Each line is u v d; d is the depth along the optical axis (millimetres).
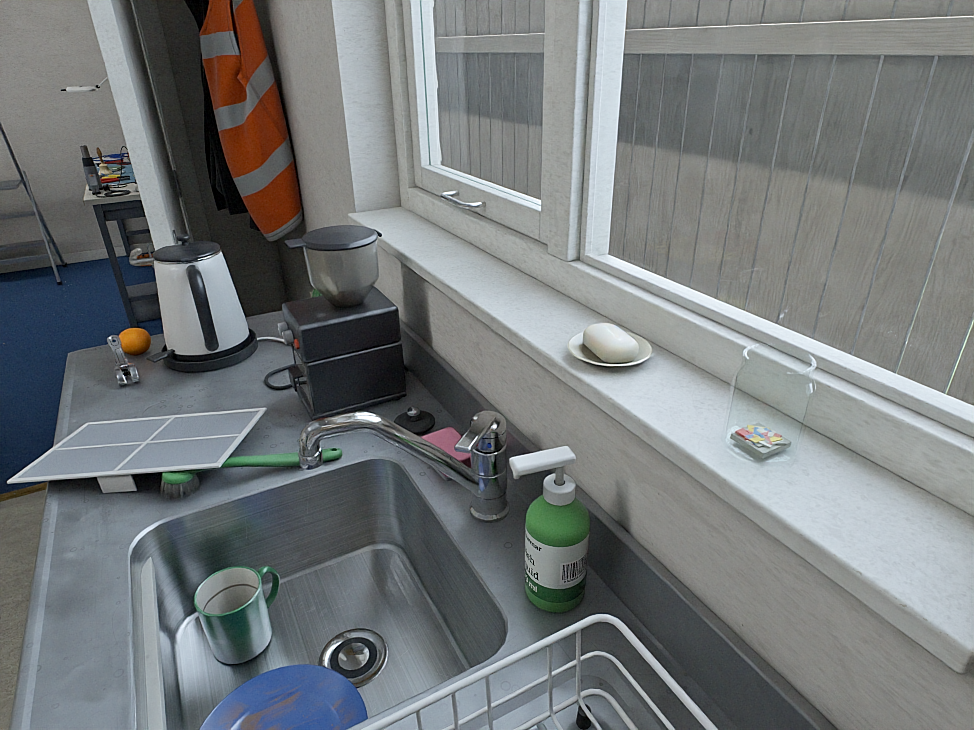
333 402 1017
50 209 4578
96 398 1108
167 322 1170
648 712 572
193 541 848
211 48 1526
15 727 569
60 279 4434
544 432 784
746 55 2184
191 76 1987
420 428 987
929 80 1712
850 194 1973
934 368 1871
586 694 568
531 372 777
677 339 673
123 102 1234
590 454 698
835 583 444
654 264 2850
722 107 2323
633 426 581
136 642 664
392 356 1035
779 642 506
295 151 1677
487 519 797
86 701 592
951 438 451
